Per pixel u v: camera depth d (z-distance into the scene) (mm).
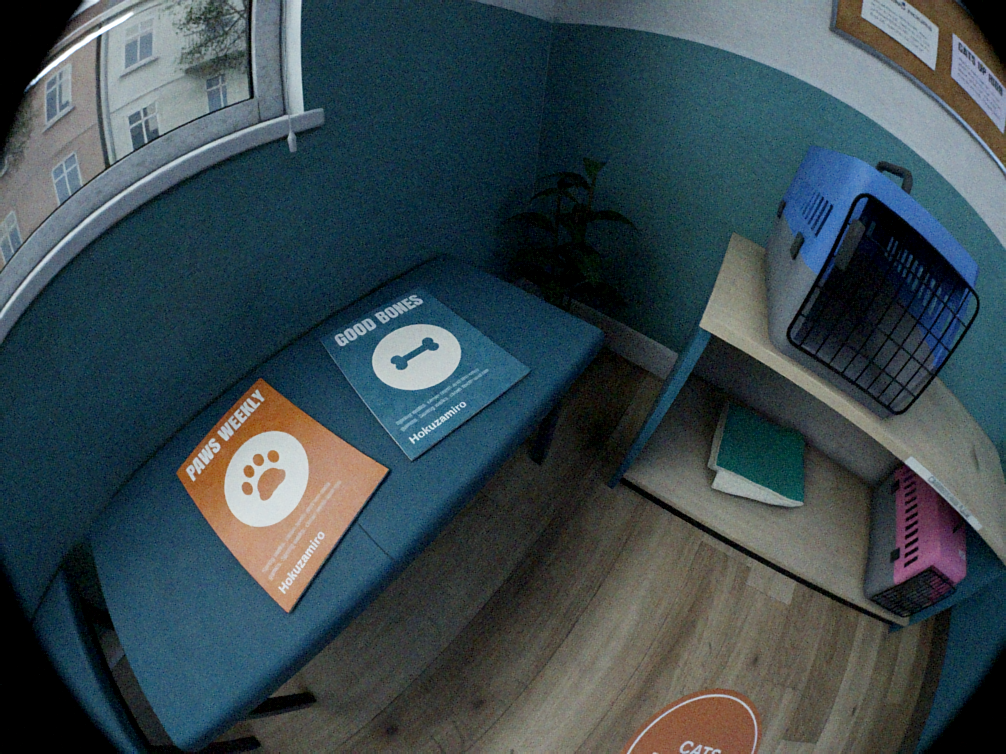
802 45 340
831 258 279
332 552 290
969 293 149
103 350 228
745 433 787
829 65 327
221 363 455
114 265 214
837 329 468
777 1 298
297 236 493
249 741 201
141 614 136
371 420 415
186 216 299
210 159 277
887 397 337
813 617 519
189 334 378
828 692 323
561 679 496
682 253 857
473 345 519
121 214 188
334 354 480
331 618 241
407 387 452
